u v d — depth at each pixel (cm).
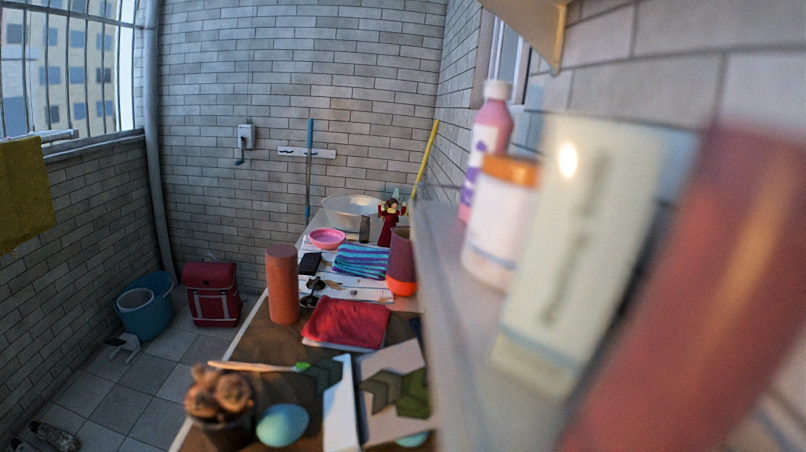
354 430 39.1
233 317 175.2
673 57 18.9
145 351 144.5
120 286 157.9
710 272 6.7
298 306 66.0
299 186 184.3
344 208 130.6
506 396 16.5
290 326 64.5
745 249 5.7
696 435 6.7
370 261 89.2
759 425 9.5
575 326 14.8
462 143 97.6
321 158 178.0
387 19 149.3
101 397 109.7
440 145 139.6
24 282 90.4
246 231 195.7
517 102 70.7
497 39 82.5
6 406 71.8
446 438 13.9
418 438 39.2
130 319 140.1
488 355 19.0
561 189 14.1
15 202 58.4
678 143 19.4
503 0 36.6
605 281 13.4
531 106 48.6
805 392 7.3
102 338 140.6
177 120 169.1
